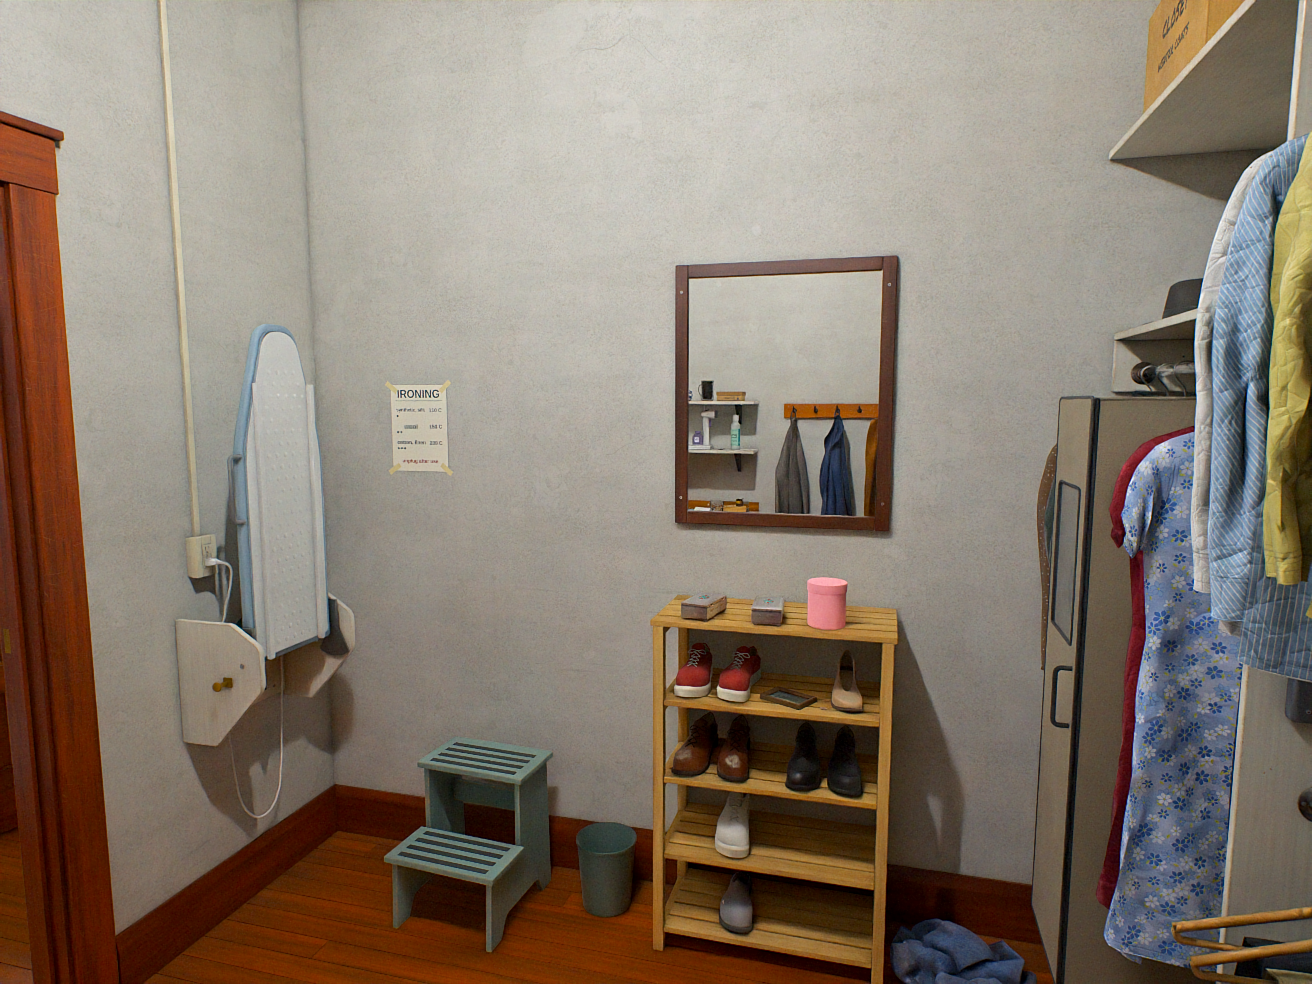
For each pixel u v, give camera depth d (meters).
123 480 2.145
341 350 2.814
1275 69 1.555
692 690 2.268
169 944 2.307
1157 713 1.433
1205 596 1.397
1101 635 1.594
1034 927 2.384
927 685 2.409
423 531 2.807
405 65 2.635
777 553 2.486
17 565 1.934
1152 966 1.638
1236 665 1.392
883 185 2.290
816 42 2.296
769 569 2.498
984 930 2.424
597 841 2.642
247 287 2.539
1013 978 2.174
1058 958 1.683
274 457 2.358
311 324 2.826
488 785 2.668
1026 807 2.372
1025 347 2.239
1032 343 2.233
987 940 2.404
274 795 2.722
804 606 2.406
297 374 2.439
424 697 2.879
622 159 2.479
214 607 2.452
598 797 2.740
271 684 2.665
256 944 2.387
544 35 2.502
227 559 2.495
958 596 2.358
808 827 2.467
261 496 2.297
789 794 2.205
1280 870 1.260
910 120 2.253
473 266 2.649
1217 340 1.032
